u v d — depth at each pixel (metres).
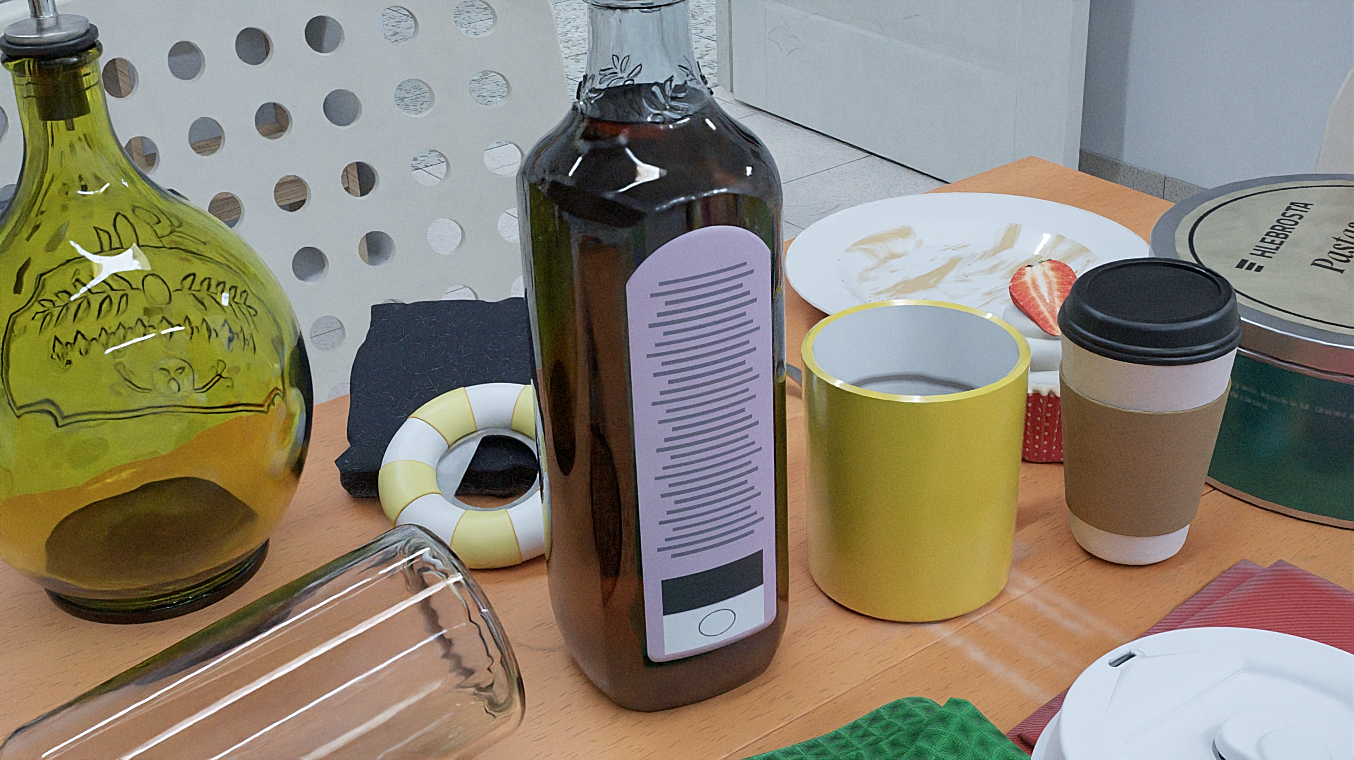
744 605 0.571
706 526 0.549
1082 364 0.615
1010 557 0.636
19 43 0.569
